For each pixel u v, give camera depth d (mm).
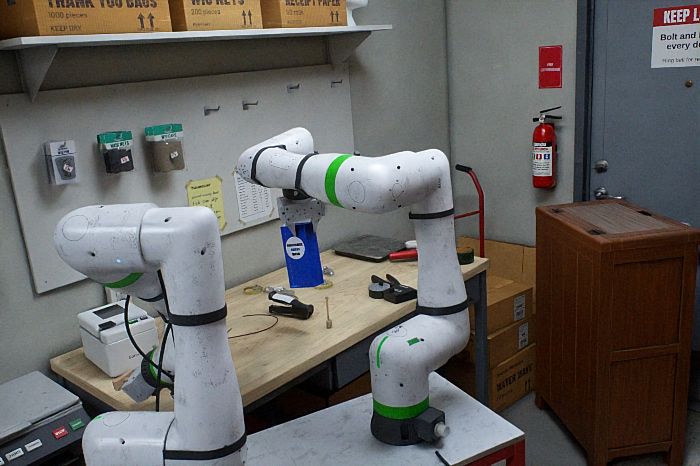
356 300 2292
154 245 1081
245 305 2327
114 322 1876
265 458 1464
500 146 3376
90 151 2020
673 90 2798
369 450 1463
